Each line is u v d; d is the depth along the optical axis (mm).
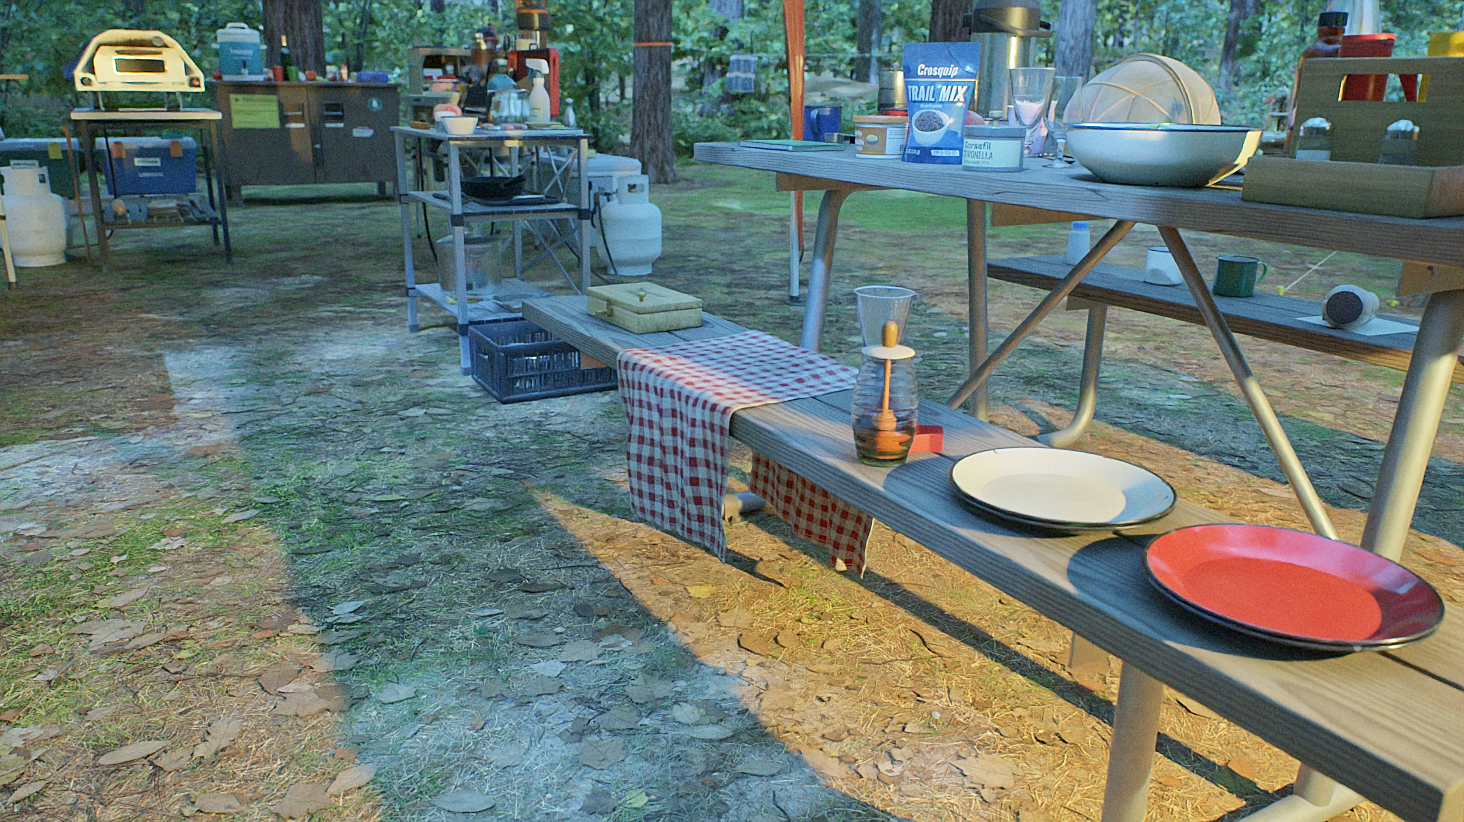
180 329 3854
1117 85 1886
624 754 1437
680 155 13287
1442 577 2001
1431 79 1096
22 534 2105
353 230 6458
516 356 2986
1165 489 1125
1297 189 1158
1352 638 857
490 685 1597
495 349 2967
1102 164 1392
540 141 3243
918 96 1740
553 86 4925
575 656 1681
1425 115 1106
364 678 1618
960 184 1589
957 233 6692
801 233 4388
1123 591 951
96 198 4886
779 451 1365
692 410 1540
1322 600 921
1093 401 2694
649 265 5144
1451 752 725
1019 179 1485
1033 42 2293
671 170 9795
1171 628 888
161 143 7176
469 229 3665
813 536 1885
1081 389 2698
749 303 4454
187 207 5656
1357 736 742
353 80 7891
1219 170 1353
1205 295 1655
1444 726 755
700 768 1409
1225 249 6165
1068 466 1222
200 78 5040
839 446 1328
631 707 1546
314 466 2498
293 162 7622
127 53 4780
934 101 1721
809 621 1805
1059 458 1232
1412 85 1270
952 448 1326
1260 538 1016
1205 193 1300
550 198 3502
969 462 1203
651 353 1766
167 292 4522
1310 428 2885
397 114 7880
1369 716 766
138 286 4635
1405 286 1078
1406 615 881
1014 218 1604
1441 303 1165
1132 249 6121
